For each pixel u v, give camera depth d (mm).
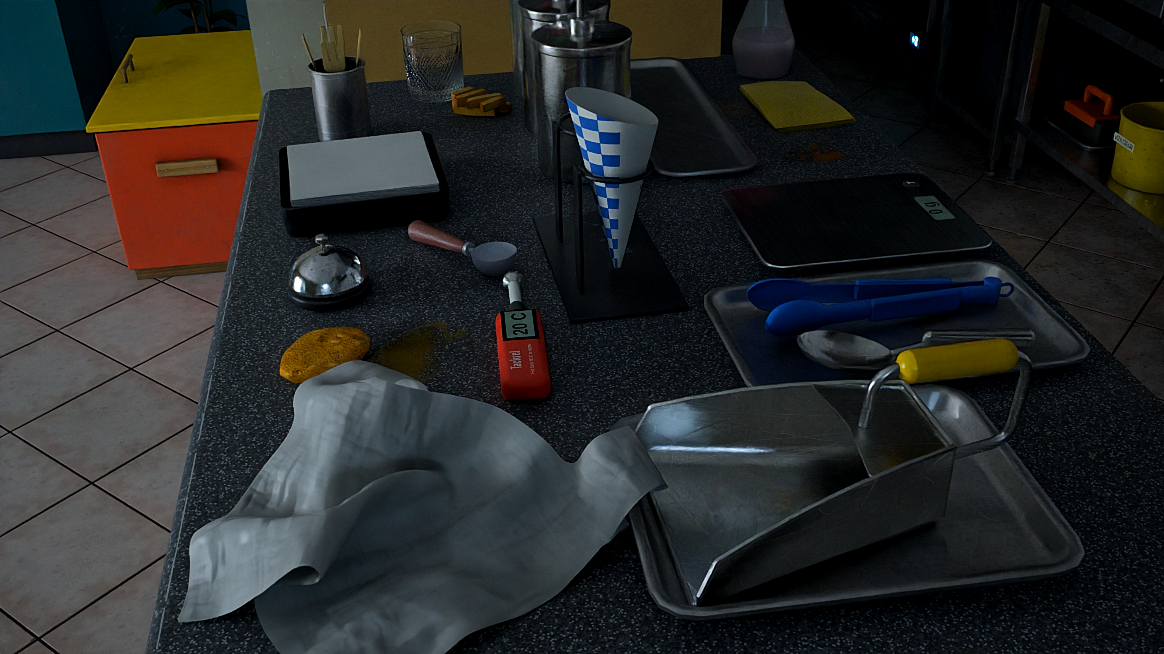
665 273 1224
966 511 894
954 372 839
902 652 777
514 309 1132
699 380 1060
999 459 921
